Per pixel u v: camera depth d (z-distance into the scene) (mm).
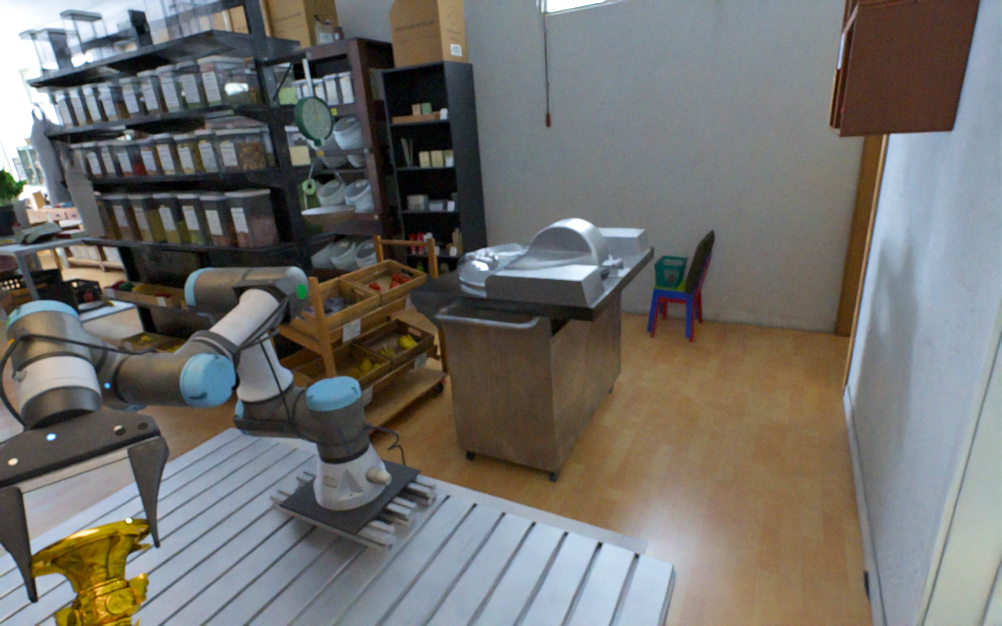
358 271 2756
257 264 2831
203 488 1037
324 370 2648
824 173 3221
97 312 4265
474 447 2320
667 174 3673
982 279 1015
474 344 2126
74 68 2684
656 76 3503
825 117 3127
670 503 2049
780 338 3468
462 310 2097
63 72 2746
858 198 3144
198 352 609
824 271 3395
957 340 1117
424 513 921
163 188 3030
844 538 1820
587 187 3988
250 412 873
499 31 3925
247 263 2872
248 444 1183
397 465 1002
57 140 3120
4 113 8224
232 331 663
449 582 774
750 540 1842
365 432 895
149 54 2394
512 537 851
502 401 2156
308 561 834
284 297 749
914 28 1301
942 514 1029
